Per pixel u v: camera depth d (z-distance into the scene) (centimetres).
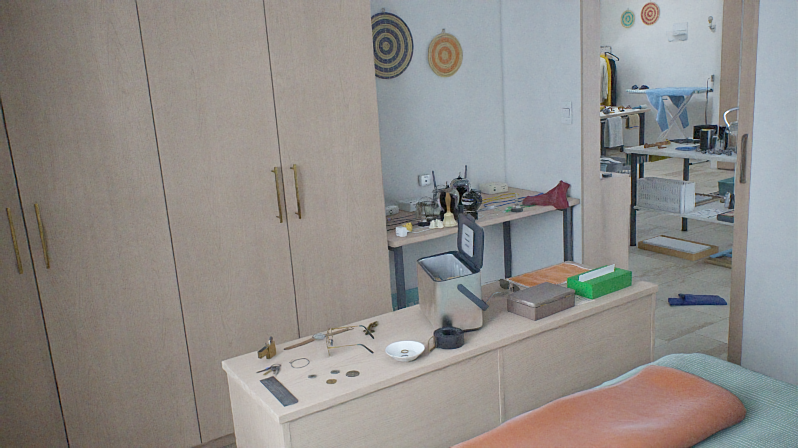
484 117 413.2
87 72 243.4
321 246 303.5
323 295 308.0
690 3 879.2
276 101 281.7
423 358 191.6
